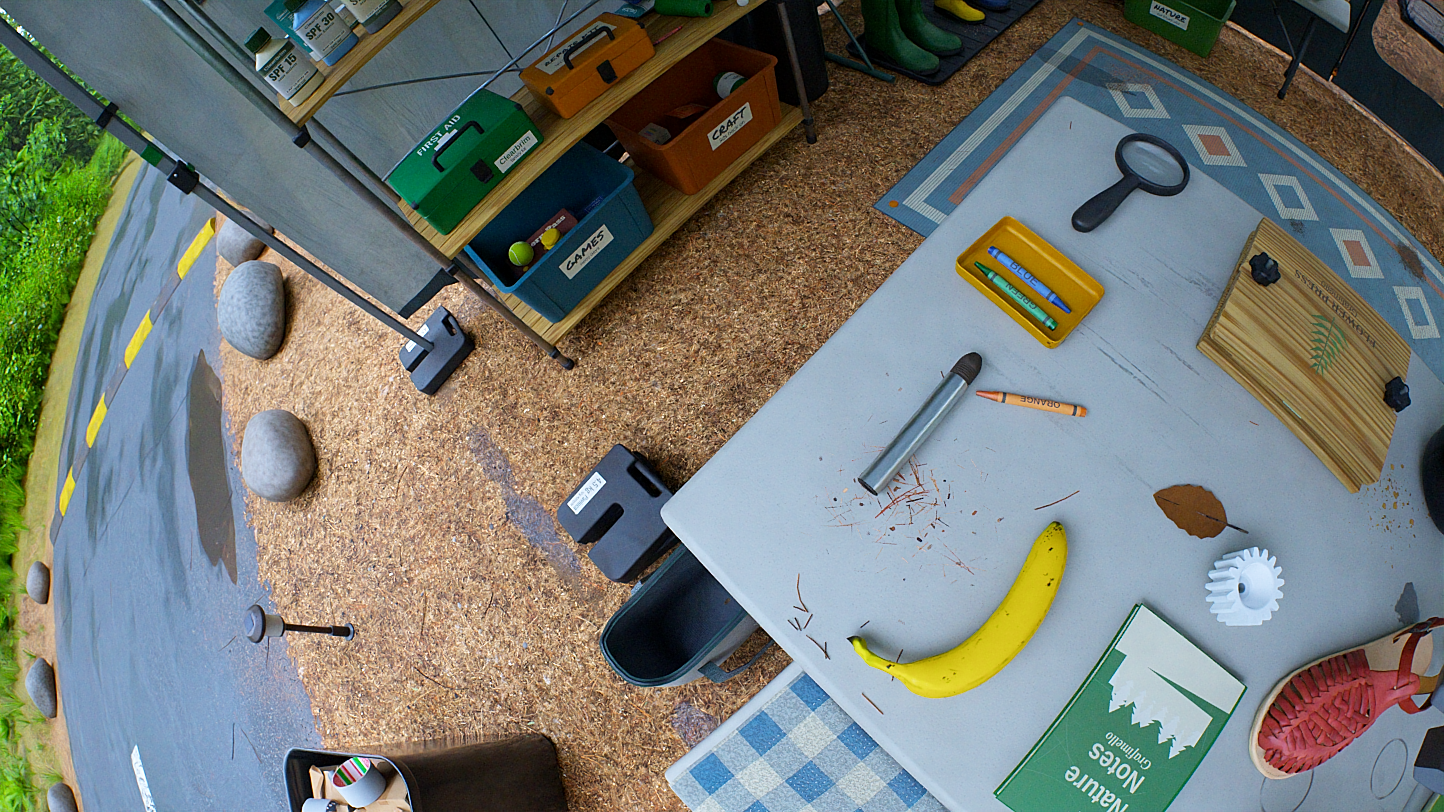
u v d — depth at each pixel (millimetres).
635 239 1366
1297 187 981
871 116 1485
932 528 386
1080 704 297
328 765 810
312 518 1582
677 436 1290
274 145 939
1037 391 396
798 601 396
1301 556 273
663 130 1413
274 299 1960
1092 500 354
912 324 447
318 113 965
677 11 1070
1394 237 808
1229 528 307
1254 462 314
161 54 615
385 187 1100
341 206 1159
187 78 691
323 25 625
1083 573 338
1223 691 259
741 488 441
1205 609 294
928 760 325
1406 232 789
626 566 1102
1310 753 193
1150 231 406
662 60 1039
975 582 362
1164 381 362
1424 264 740
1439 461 202
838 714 603
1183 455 339
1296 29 980
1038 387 396
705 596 1130
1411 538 224
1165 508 330
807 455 435
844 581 391
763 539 421
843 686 363
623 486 1169
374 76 1011
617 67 1020
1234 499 312
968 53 1479
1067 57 1369
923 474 401
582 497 1188
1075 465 367
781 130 1412
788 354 1282
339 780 671
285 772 717
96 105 532
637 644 995
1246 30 1180
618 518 1231
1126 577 326
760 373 1286
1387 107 816
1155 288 389
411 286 1455
